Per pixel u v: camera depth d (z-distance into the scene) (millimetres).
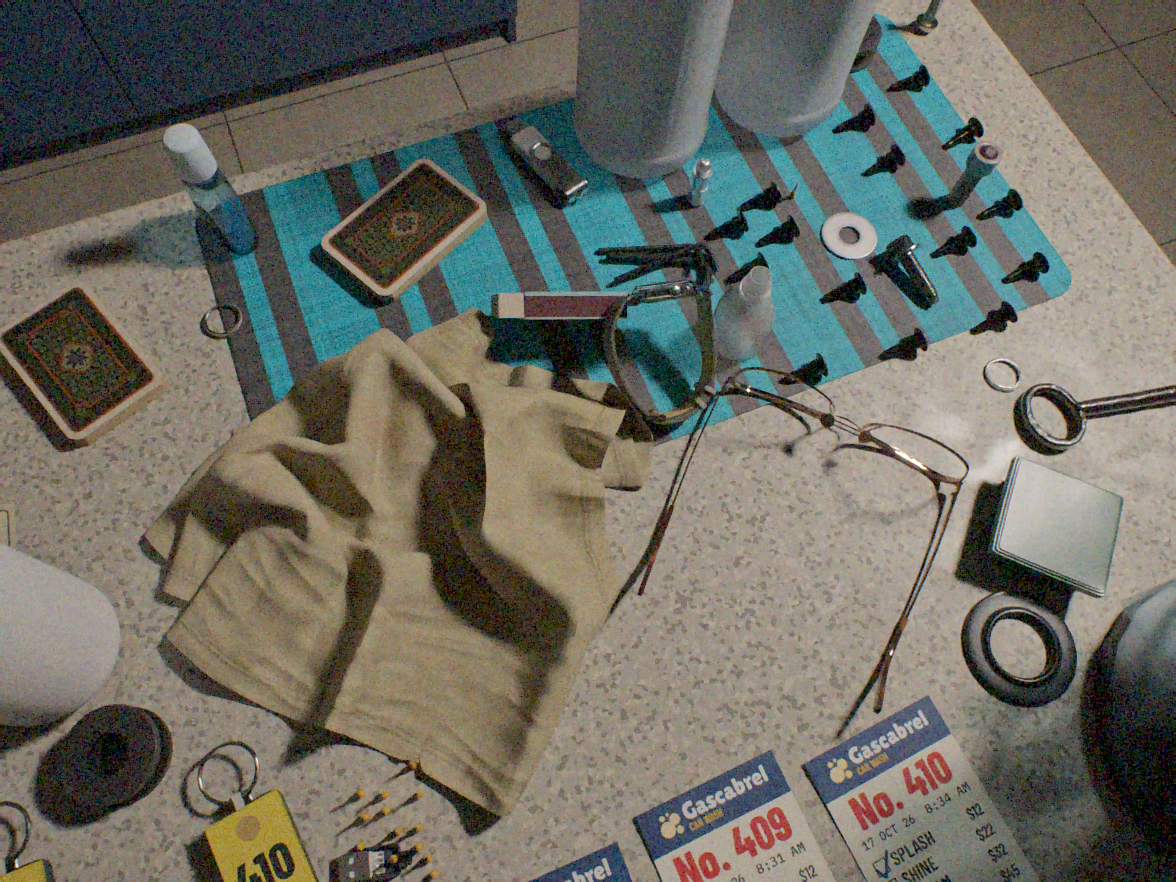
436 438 470
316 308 521
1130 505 491
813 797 427
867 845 419
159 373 491
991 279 545
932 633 460
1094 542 457
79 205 1636
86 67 1490
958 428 506
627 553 471
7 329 498
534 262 538
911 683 449
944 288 541
